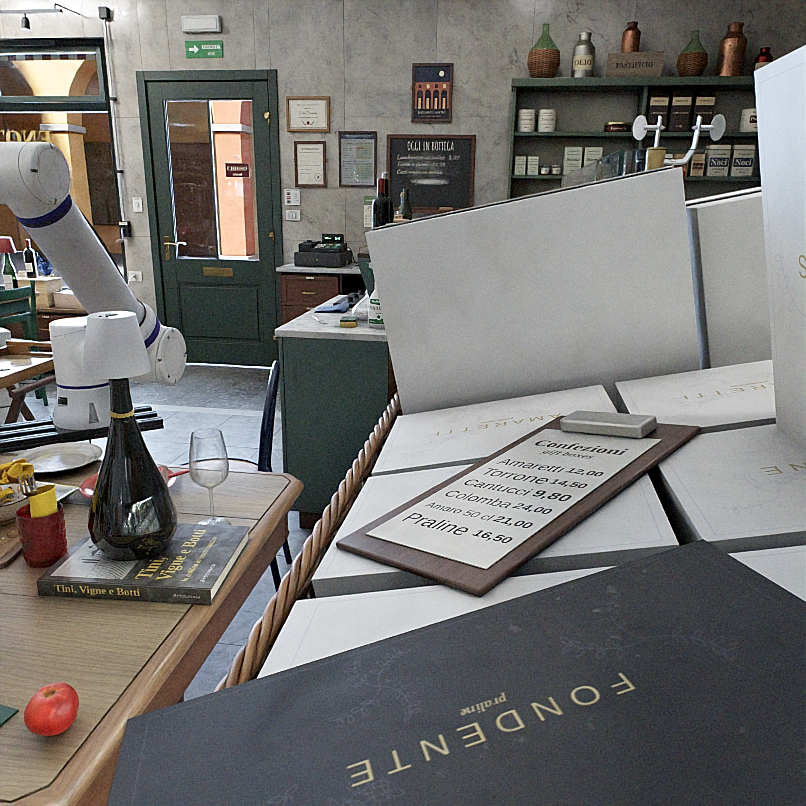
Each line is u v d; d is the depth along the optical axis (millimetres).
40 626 1101
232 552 1279
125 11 5328
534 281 572
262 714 190
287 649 291
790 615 186
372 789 157
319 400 2889
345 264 5304
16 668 1003
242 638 2320
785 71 328
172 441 4165
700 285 600
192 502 1554
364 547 361
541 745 160
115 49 5420
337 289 5104
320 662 208
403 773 160
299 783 163
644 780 145
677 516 361
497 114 5135
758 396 473
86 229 1531
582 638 194
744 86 4659
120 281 1673
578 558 319
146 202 5733
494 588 305
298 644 293
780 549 289
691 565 218
